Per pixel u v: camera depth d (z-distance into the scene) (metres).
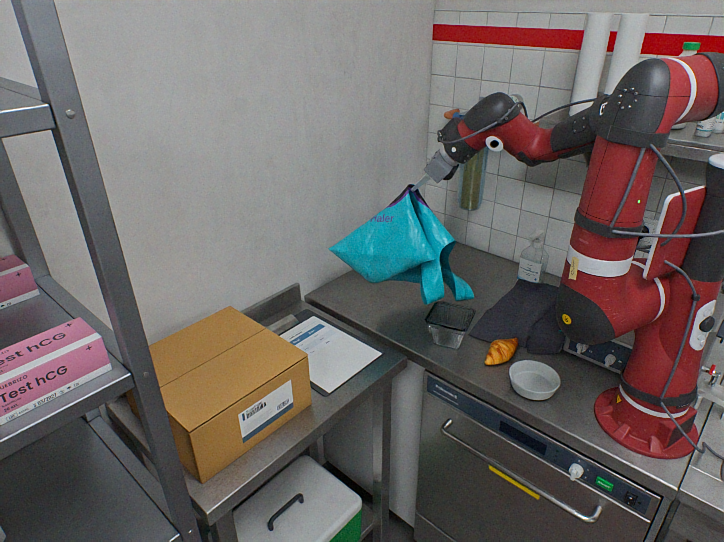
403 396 1.526
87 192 0.603
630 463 1.040
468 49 1.624
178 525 0.906
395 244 1.330
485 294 1.616
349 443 1.852
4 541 0.905
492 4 1.528
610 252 0.843
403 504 1.756
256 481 1.031
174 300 1.262
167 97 1.084
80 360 0.695
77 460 1.059
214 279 1.335
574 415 1.157
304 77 1.344
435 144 1.846
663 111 0.734
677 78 0.732
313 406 1.190
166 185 1.148
